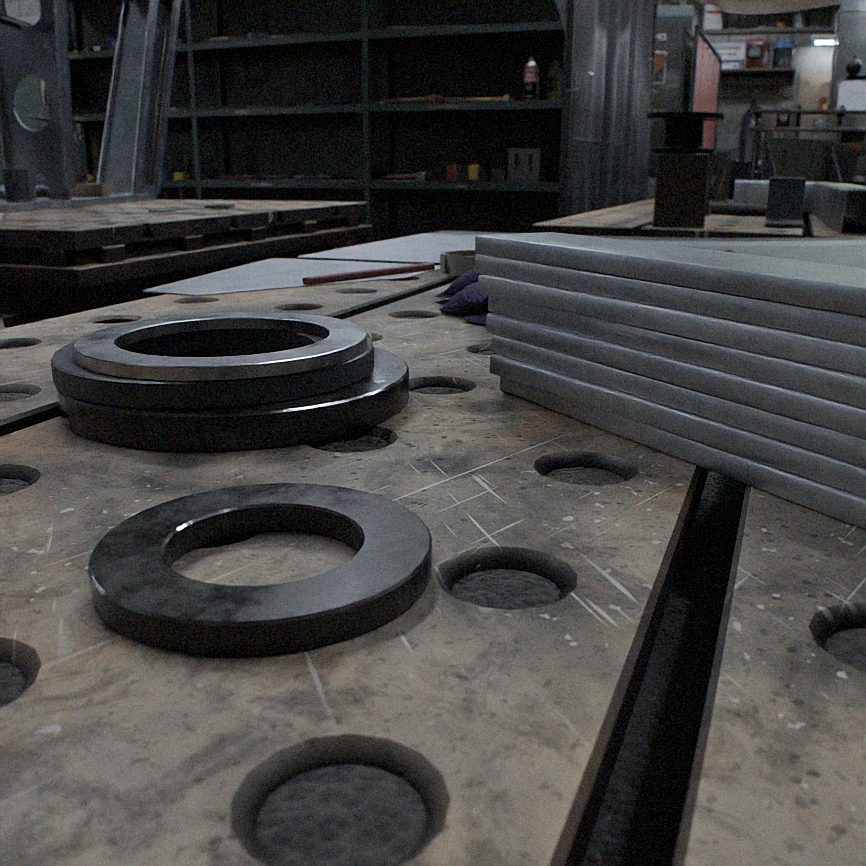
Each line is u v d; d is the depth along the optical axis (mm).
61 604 292
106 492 393
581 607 293
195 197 5010
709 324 417
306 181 4435
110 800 201
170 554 318
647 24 4358
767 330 390
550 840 191
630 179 4235
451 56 4260
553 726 230
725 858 185
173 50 3647
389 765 221
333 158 4633
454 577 326
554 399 523
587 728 230
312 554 332
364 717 234
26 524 357
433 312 872
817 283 365
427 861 185
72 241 1994
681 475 418
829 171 3190
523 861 185
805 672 254
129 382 448
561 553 334
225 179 4684
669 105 6485
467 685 249
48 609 289
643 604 295
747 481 404
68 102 3018
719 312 414
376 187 4305
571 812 200
